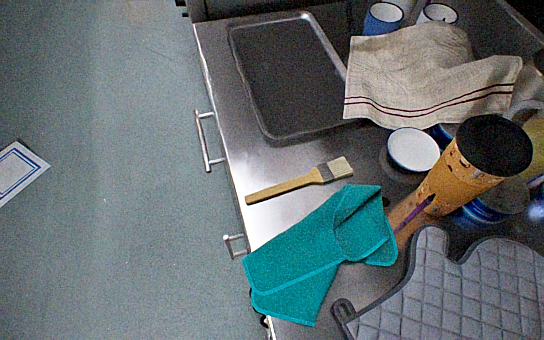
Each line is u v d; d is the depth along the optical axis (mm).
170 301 1125
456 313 376
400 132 533
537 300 388
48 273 1156
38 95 1602
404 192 490
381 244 427
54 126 1505
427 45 569
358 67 626
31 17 1927
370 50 649
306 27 696
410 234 454
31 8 1973
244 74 594
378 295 409
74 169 1388
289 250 428
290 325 386
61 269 1166
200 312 1110
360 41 630
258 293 403
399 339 359
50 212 1279
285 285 407
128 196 1331
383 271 425
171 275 1171
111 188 1347
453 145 374
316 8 738
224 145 523
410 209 475
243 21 681
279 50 652
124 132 1504
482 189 376
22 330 1058
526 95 485
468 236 457
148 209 1304
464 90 519
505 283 397
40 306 1098
